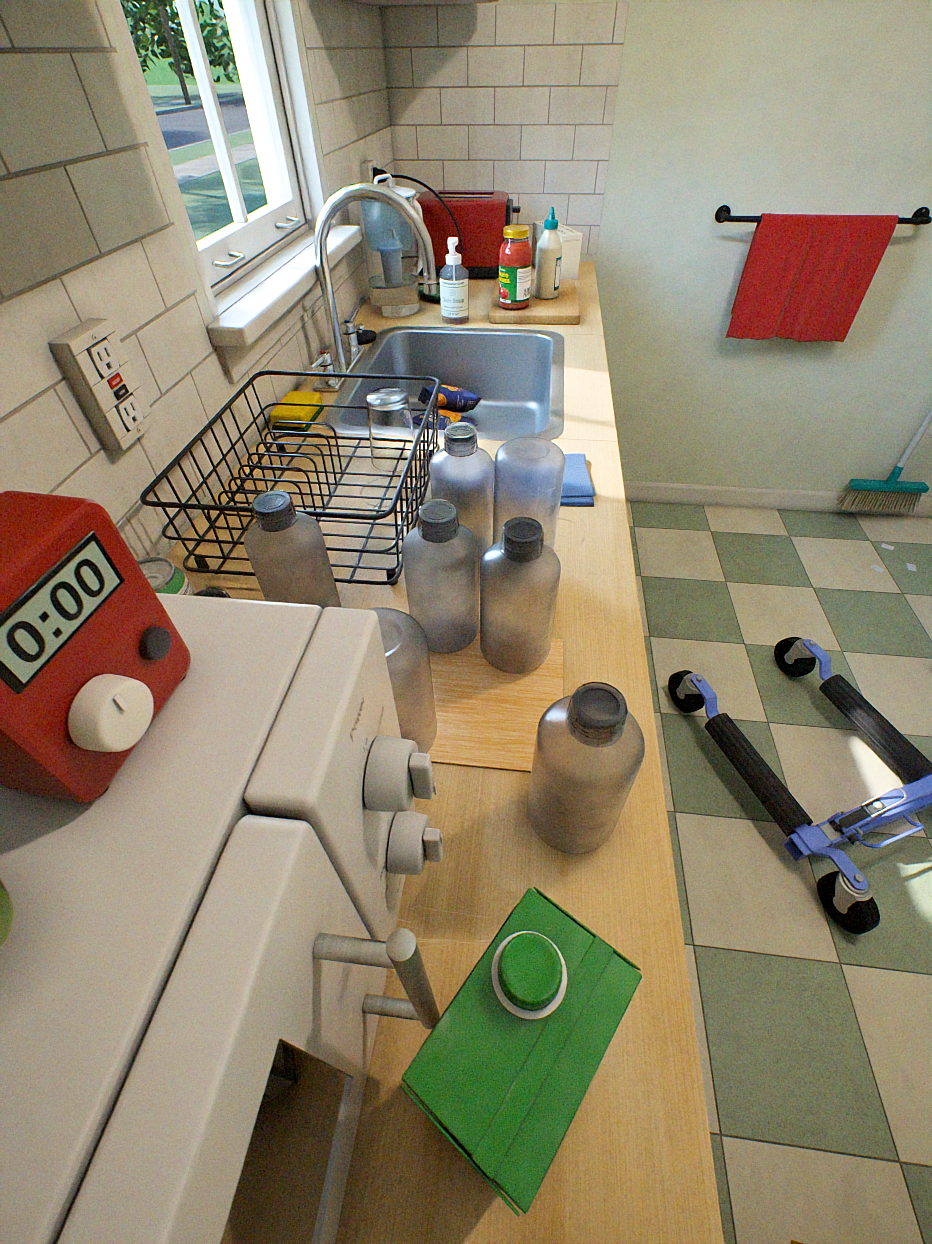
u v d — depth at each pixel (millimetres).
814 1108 1023
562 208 1689
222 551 686
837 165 1549
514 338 1292
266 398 987
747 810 1422
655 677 1726
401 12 1432
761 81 1448
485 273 1571
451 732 536
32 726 177
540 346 1293
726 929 1231
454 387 1276
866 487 2149
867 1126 1005
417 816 367
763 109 1485
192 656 262
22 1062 157
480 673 586
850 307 1720
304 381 1114
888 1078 1051
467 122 1571
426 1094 207
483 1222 314
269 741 232
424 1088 208
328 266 1014
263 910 186
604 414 1000
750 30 1387
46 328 540
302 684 252
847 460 2161
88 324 577
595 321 1337
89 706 189
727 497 2328
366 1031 334
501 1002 226
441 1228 312
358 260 1410
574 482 831
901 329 1819
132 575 211
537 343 1293
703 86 1467
